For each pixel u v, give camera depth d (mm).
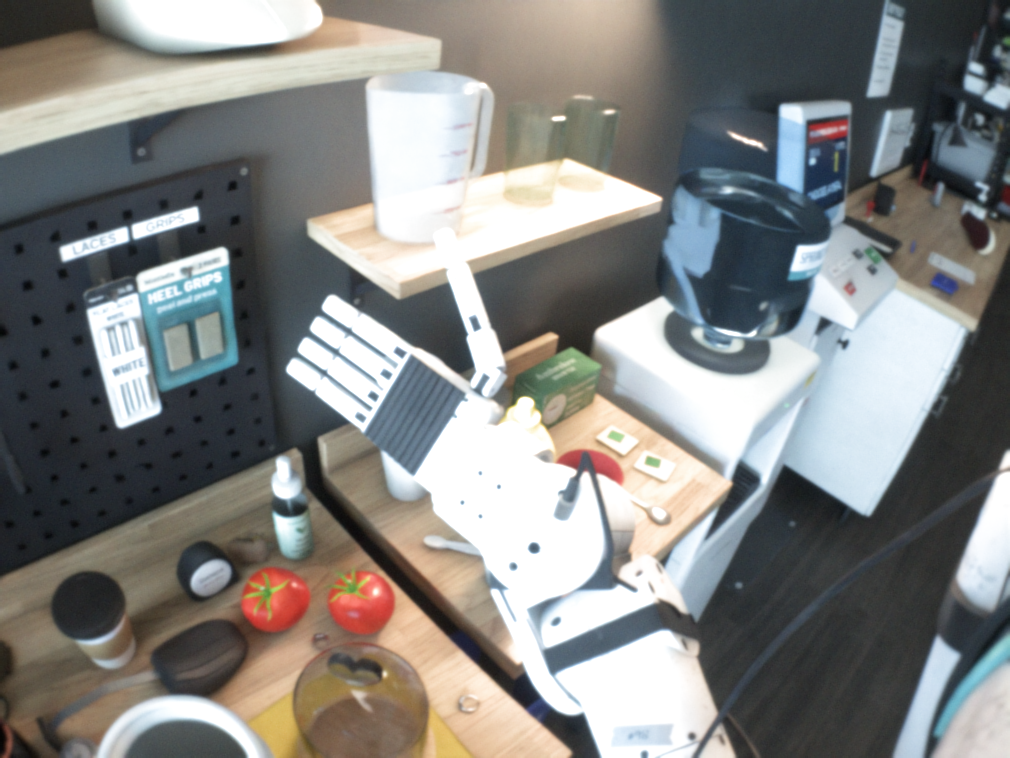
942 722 108
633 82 1041
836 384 1975
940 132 2723
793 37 1367
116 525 742
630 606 382
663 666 359
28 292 534
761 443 1298
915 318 1704
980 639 106
